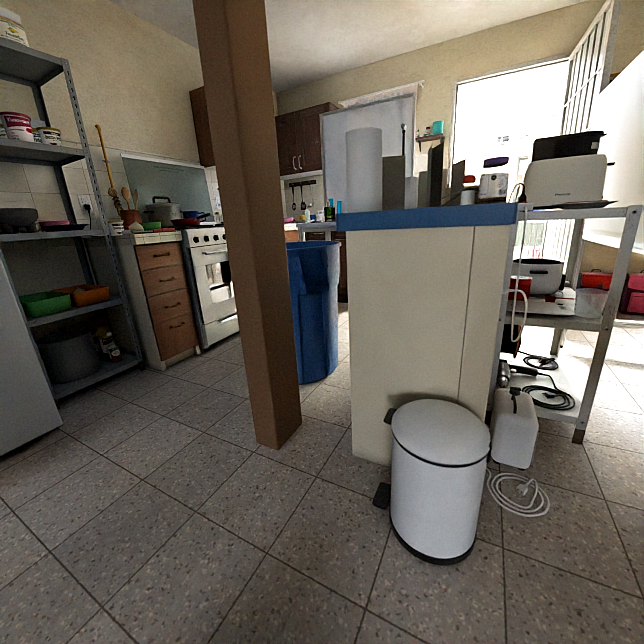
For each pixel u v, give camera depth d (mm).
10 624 699
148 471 1159
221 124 894
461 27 2484
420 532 775
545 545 811
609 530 835
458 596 715
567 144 1230
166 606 728
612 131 1349
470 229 759
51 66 1528
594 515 880
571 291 1435
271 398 1156
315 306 1603
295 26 2363
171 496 1043
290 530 903
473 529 780
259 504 995
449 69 2724
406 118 2422
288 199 3917
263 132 968
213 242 2167
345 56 2853
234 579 781
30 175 1704
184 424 1433
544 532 845
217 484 1083
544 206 1161
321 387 1687
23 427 1277
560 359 1826
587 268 2683
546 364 1540
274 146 1025
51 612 722
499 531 858
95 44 1911
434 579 754
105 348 1971
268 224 1037
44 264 1805
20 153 1571
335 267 1643
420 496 741
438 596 718
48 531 933
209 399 1633
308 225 2424
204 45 842
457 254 790
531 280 1271
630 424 1240
